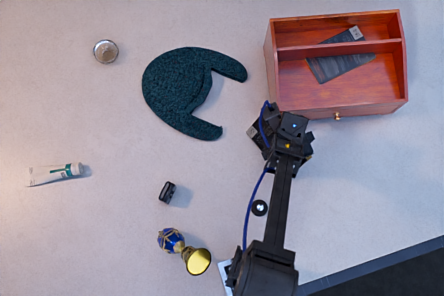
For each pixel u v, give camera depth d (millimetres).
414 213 1277
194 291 1226
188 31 1406
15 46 1392
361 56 1276
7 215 1272
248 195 1287
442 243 1260
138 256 1247
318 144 1323
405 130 1333
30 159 1309
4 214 1272
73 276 1234
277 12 1422
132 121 1337
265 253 727
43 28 1407
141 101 1352
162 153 1315
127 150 1316
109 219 1270
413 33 1407
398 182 1297
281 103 1250
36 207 1277
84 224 1266
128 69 1376
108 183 1294
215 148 1319
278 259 722
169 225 1267
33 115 1340
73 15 1417
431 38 1403
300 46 1215
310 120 1340
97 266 1240
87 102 1350
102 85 1363
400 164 1309
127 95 1356
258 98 1355
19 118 1338
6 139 1323
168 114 1312
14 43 1394
